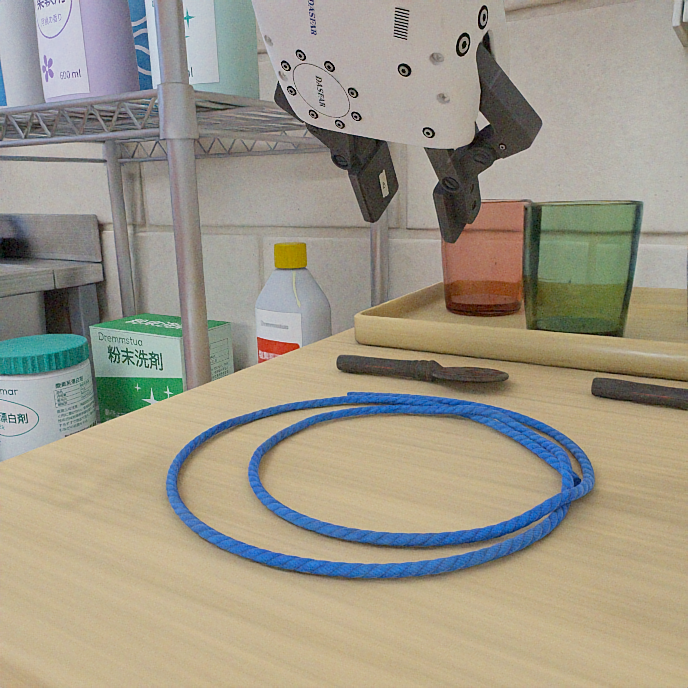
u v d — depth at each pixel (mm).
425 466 264
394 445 286
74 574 196
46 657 162
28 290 868
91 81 549
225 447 289
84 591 188
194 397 359
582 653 159
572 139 589
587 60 570
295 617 174
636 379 373
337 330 770
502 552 196
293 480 254
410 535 204
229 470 265
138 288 940
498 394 352
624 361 378
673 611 174
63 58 553
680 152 547
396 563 189
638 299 555
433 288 589
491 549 195
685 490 240
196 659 160
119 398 806
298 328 651
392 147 683
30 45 622
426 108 268
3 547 213
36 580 194
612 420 310
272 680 152
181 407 343
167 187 867
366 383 377
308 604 179
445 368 373
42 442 696
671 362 365
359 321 462
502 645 162
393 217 700
